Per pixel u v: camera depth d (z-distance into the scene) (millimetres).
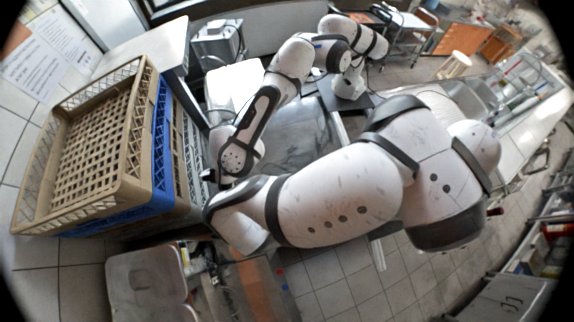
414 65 2321
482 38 2238
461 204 122
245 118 409
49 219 215
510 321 553
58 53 410
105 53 691
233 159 416
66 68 454
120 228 433
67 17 433
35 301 202
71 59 478
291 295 1095
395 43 1825
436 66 2497
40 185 302
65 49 442
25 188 269
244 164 424
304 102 928
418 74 2343
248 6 1644
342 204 151
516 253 1016
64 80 447
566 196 1117
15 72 253
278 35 1990
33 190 291
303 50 393
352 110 905
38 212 277
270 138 841
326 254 1386
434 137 151
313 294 1249
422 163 152
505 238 1243
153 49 617
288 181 230
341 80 816
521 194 1438
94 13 597
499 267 1123
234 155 415
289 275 1324
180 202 458
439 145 146
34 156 294
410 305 1128
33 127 316
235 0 1528
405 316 1089
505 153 365
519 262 924
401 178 155
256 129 411
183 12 1430
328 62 437
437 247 132
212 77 1152
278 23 1827
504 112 942
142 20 1178
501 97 1024
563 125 2027
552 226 926
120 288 352
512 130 405
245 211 261
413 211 159
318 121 876
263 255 637
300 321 1008
